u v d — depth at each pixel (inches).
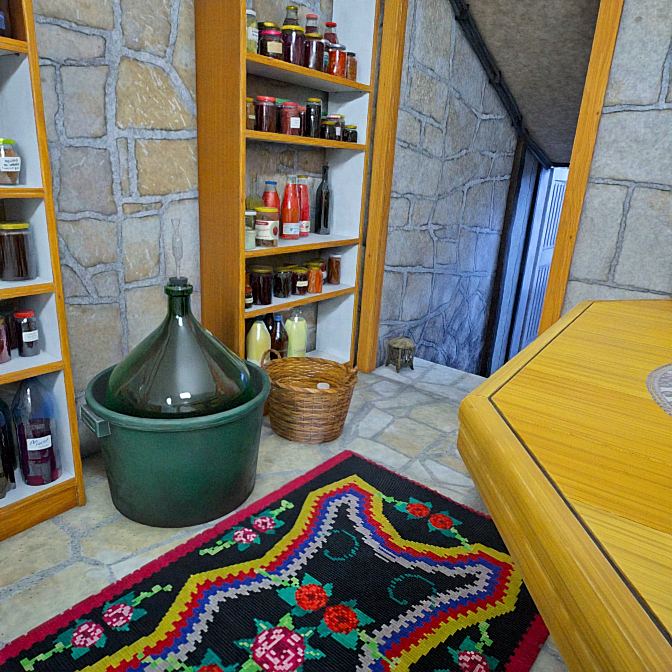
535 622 47.91
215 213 72.36
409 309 112.16
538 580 14.72
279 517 59.82
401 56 87.53
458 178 115.89
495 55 109.67
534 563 15.01
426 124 99.98
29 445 54.81
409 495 65.38
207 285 76.79
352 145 84.52
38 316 55.35
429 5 91.13
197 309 78.88
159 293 72.89
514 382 23.81
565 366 26.28
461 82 106.67
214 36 65.41
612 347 29.82
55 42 55.20
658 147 67.81
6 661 41.09
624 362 27.44
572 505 15.11
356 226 92.38
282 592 49.42
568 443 18.60
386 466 72.03
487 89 116.81
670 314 38.45
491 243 140.83
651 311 38.99
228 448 56.21
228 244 72.13
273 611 47.27
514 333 171.20
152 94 65.07
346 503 63.05
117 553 53.25
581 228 75.42
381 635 45.44
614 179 71.65
